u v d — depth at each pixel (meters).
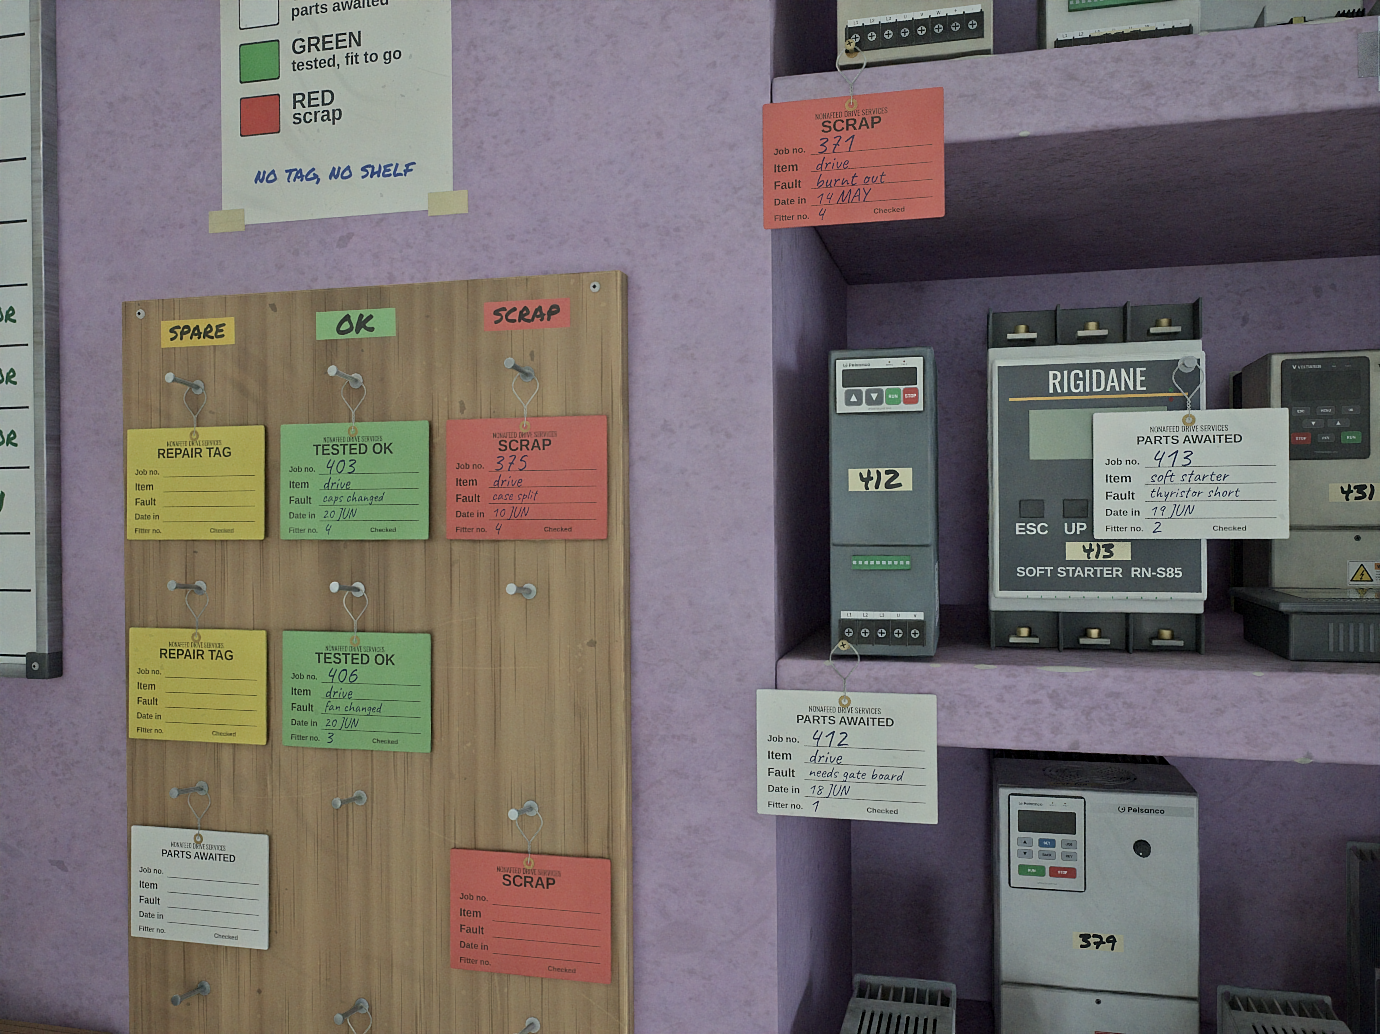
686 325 0.841
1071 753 1.216
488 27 0.879
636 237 0.850
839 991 1.193
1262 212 0.993
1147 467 0.810
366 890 0.887
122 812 0.966
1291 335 1.195
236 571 0.914
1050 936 1.054
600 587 0.838
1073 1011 1.049
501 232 0.877
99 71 0.968
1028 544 0.838
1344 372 0.981
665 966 0.848
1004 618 0.886
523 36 0.872
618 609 0.834
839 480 0.811
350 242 0.909
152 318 0.932
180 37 0.948
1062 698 0.777
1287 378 0.993
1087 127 0.772
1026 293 1.260
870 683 0.810
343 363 0.889
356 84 0.906
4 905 0.997
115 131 0.964
